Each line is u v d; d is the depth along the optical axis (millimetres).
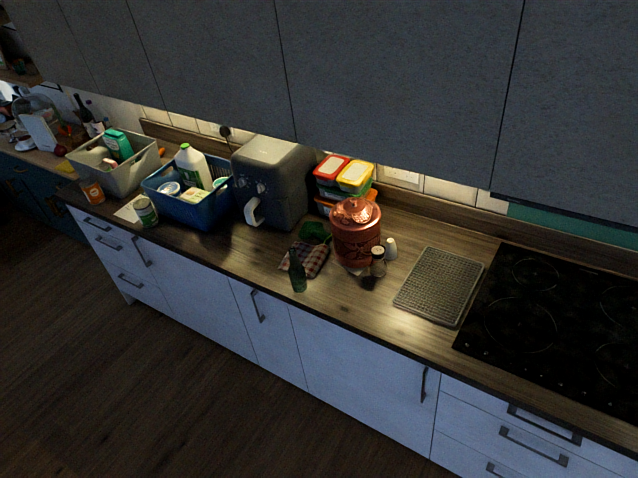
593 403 1219
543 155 1022
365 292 1589
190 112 1632
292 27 1170
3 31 2795
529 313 1447
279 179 1696
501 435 1399
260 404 2301
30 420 2382
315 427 2183
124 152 2295
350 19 1069
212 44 1362
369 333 1463
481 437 1533
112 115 2720
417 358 1397
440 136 1134
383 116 1189
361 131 1261
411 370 1507
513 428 1393
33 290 3096
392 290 1582
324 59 1178
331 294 1600
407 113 1144
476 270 1593
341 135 1310
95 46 1694
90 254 3306
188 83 1536
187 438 2214
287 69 1265
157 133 2540
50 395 2478
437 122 1114
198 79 1496
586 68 869
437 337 1424
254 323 1981
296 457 2090
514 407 1312
